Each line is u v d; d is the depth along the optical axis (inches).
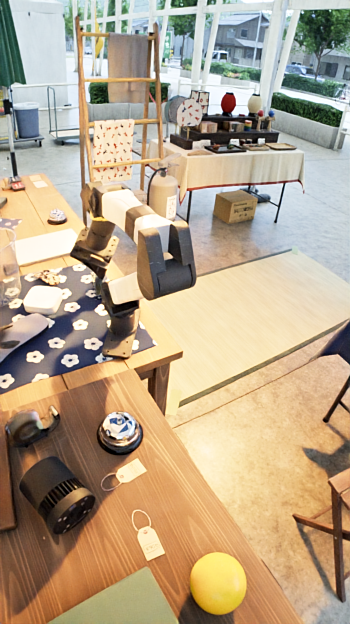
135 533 19.55
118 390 28.16
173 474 22.84
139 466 23.10
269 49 292.40
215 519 20.52
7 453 22.30
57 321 37.51
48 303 38.21
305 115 267.24
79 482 19.76
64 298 40.69
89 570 17.64
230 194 129.36
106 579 17.35
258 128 117.69
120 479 22.24
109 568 17.83
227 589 15.14
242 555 18.80
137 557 18.44
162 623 13.86
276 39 286.16
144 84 93.98
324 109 251.08
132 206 26.61
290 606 16.69
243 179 109.87
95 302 40.52
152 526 19.97
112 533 19.43
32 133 192.75
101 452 23.73
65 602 16.27
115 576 17.52
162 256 23.80
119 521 20.05
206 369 72.45
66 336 35.84
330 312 90.48
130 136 96.33
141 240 23.40
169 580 17.55
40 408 26.11
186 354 75.42
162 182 88.42
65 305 39.71
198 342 78.55
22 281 42.73
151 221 24.77
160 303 88.56
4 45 110.21
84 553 18.35
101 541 18.99
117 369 32.98
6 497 19.86
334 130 246.33
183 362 73.58
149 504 21.07
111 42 82.87
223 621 16.07
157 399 39.68
